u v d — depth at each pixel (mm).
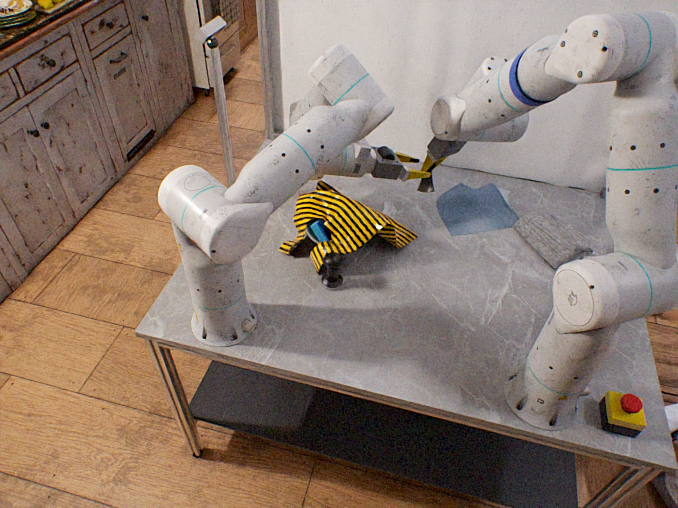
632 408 1032
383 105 1034
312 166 978
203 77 3414
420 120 1672
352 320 1268
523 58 893
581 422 1092
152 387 1921
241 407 1626
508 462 1527
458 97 1090
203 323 1175
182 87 3284
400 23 1481
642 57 759
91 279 2296
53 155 2296
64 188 2408
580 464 1765
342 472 1717
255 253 1425
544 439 1079
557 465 1526
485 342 1233
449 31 1461
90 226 2547
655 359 2088
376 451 1538
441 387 1141
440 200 1617
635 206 814
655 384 1165
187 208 928
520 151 1658
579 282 832
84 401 1871
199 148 3075
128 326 2118
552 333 946
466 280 1378
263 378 1704
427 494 1675
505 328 1266
